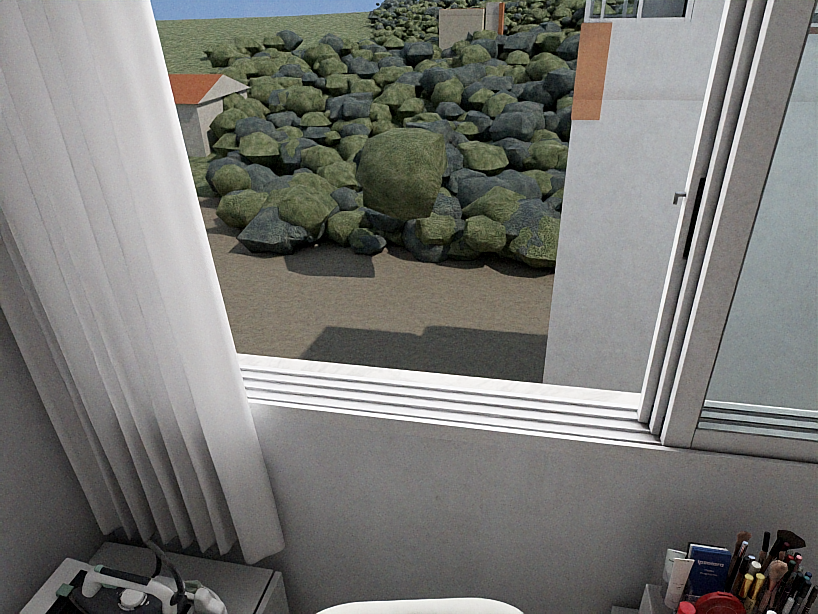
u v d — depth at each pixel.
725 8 0.861
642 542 1.269
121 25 0.850
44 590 1.245
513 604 1.454
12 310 1.171
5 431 1.266
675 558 1.046
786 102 0.829
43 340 1.239
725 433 1.111
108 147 0.971
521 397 1.308
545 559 1.355
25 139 0.980
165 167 0.962
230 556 1.595
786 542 1.054
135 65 0.880
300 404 1.306
